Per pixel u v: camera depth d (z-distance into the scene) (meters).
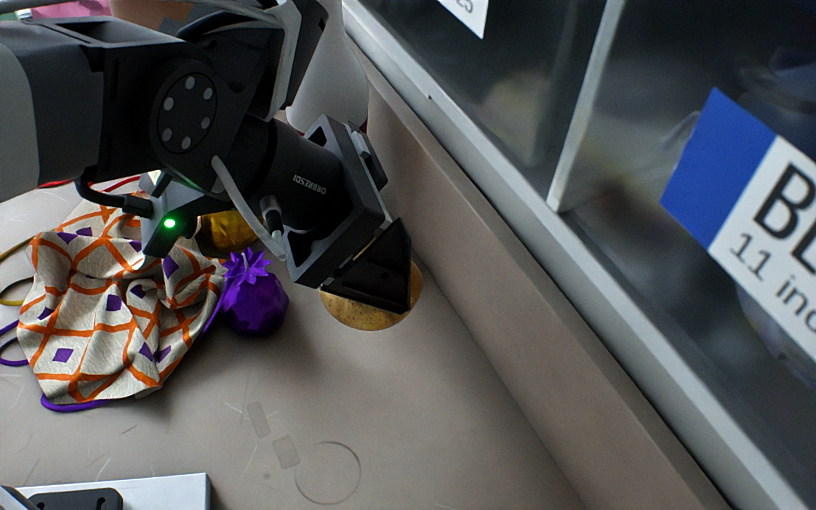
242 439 0.502
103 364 0.530
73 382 0.513
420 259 0.648
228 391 0.532
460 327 0.592
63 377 0.517
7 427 0.492
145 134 0.243
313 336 0.576
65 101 0.207
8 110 0.188
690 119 0.143
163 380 0.527
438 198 0.559
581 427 0.445
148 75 0.240
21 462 0.472
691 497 0.347
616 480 0.420
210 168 0.288
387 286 0.426
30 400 0.511
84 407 0.509
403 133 0.587
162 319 0.575
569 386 0.445
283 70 0.305
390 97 0.607
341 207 0.377
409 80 0.590
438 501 0.475
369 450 0.502
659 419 0.380
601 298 0.414
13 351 0.543
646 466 0.382
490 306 0.528
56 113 0.206
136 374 0.516
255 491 0.472
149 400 0.520
